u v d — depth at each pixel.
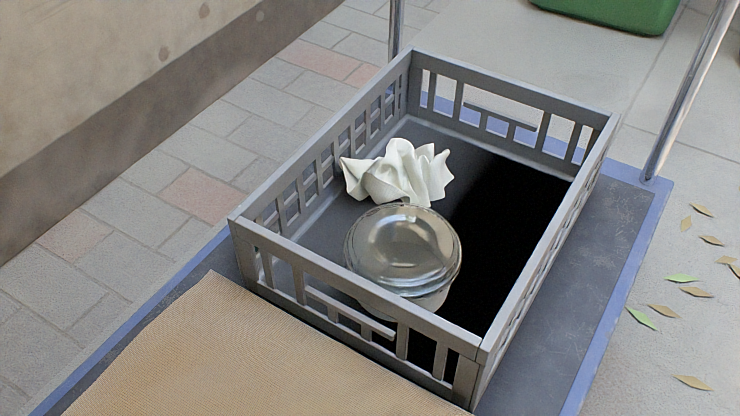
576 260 0.879
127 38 1.123
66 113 1.074
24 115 1.007
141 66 1.177
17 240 1.091
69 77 1.051
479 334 0.783
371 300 0.672
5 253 1.080
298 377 0.687
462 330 0.628
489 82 0.937
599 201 0.957
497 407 0.730
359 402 0.677
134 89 1.185
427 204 0.923
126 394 0.671
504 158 1.007
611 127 0.845
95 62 1.084
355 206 0.935
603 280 0.855
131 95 1.184
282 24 1.506
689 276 1.063
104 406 0.662
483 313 0.804
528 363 0.769
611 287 0.847
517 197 0.947
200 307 0.752
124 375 0.685
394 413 0.667
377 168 0.960
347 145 0.929
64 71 1.038
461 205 0.936
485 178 0.975
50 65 1.012
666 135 0.914
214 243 0.905
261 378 0.681
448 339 0.636
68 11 1.001
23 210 1.077
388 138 1.041
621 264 0.874
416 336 0.781
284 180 0.796
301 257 0.696
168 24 1.194
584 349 0.782
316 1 1.592
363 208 0.932
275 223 0.928
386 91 1.156
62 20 0.998
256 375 0.684
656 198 0.966
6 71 0.951
